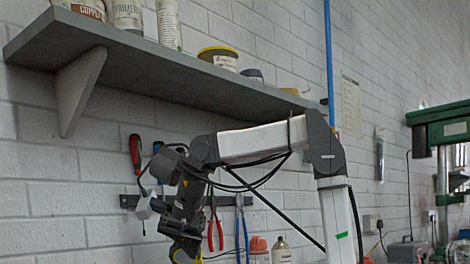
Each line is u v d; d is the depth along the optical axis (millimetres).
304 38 1595
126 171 971
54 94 834
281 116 1289
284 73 1490
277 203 1467
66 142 856
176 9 892
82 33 671
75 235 874
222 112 1199
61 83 811
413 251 1775
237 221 1262
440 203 2444
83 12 717
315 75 1666
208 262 1194
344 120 1878
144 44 751
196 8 1141
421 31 2788
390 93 2341
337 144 715
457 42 3629
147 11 1012
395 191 2431
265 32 1395
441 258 2399
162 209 859
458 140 2322
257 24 1360
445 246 2475
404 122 2540
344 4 1863
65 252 857
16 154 779
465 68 3906
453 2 3491
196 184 805
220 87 979
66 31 660
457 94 3660
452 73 3501
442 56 3233
